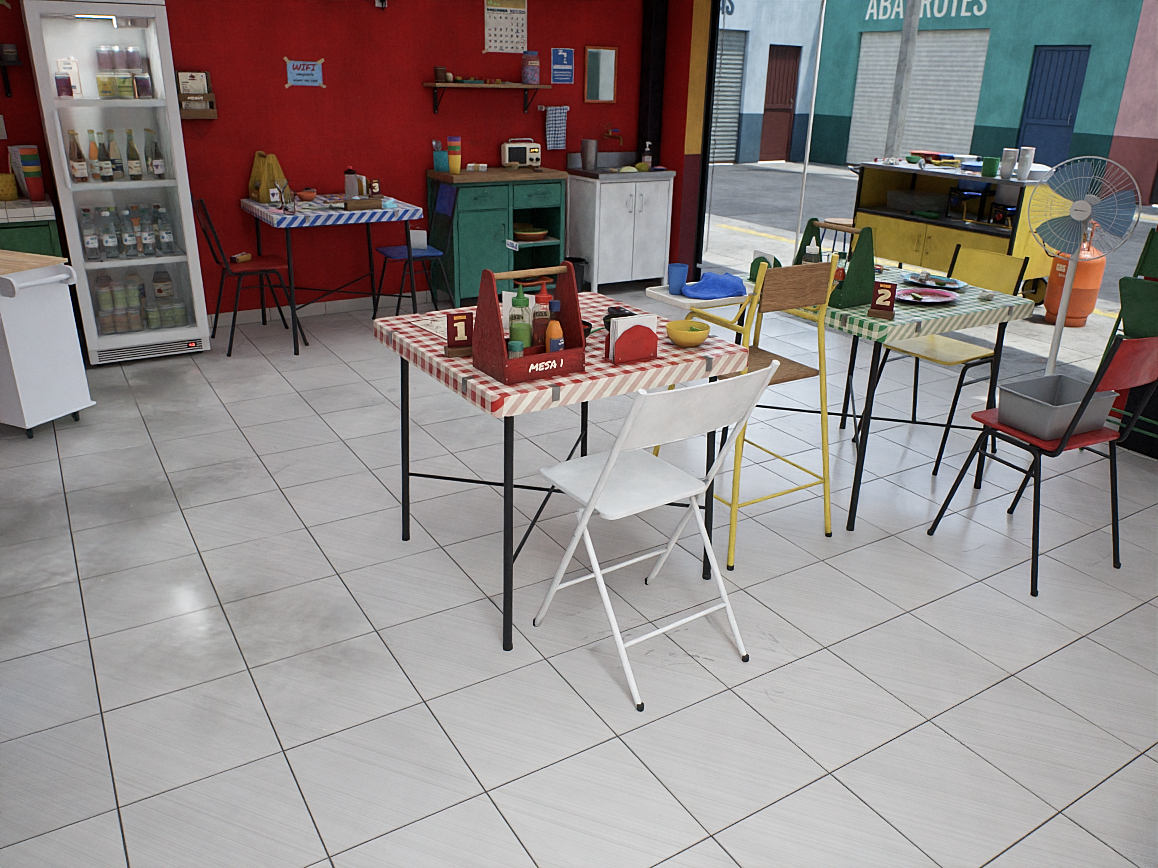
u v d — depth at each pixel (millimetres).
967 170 6037
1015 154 5539
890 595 2648
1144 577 2777
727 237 8631
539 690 2200
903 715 2142
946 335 5440
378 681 2216
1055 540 2994
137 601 2517
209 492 3178
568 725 2083
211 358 4648
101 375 4352
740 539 2951
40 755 1939
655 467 2384
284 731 2038
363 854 1721
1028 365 4894
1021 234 5634
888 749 2030
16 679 2179
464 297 5578
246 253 4833
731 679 2259
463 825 1795
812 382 4516
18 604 2484
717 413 2058
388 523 2995
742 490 3305
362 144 5307
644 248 6191
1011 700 2202
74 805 1810
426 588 2623
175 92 4171
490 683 2221
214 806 1822
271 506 3090
